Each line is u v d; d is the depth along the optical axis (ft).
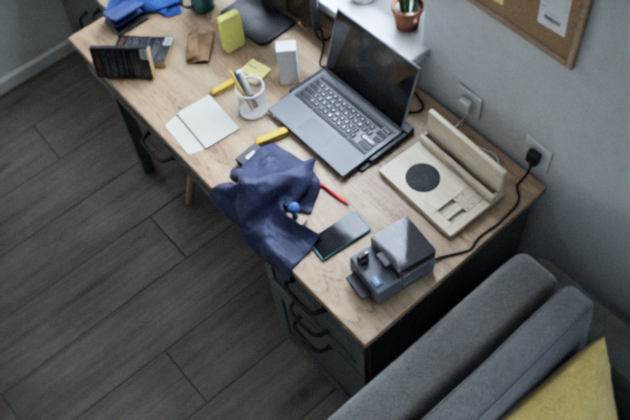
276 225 6.396
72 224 9.379
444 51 6.660
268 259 6.357
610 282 6.725
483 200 6.406
